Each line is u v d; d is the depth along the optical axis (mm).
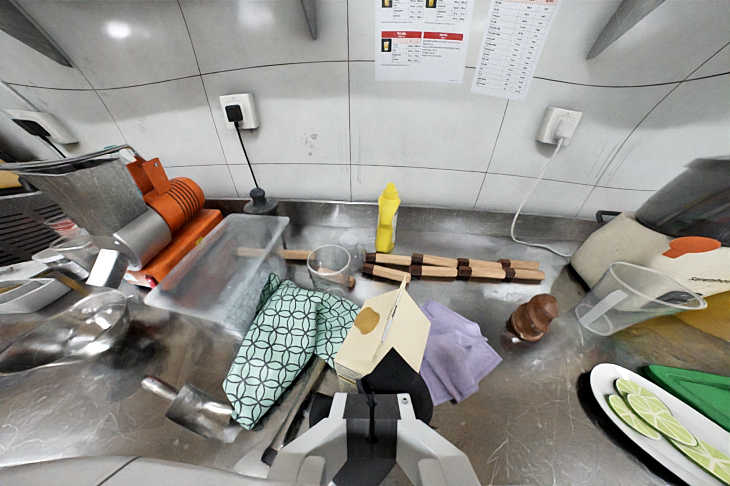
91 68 459
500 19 349
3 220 574
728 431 258
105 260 355
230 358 357
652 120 418
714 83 382
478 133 502
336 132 538
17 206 591
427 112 487
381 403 72
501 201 612
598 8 326
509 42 371
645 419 250
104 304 381
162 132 562
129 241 366
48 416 266
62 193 289
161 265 429
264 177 639
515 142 501
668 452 238
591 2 322
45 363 291
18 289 412
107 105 514
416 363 166
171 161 623
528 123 467
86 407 271
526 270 501
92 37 421
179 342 372
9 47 459
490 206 627
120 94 493
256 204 513
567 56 368
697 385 288
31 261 565
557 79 396
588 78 385
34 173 271
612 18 329
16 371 262
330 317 394
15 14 412
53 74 478
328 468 54
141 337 370
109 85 480
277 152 585
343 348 177
